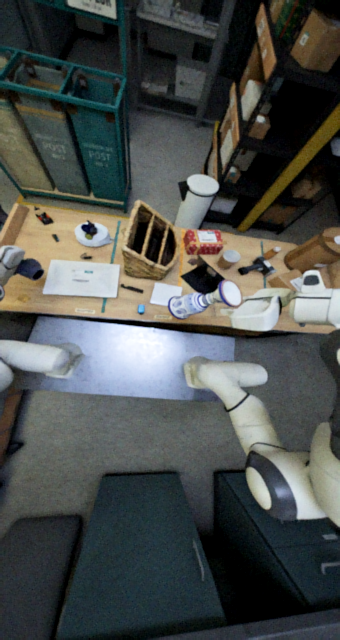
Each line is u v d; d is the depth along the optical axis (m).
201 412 1.552
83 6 1.033
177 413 1.522
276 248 1.044
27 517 1.194
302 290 0.316
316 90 1.274
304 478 0.322
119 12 1.047
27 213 0.929
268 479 0.320
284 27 1.062
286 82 1.619
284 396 1.705
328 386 1.804
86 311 0.821
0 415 1.067
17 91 1.145
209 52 3.117
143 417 1.474
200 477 1.408
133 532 0.877
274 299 0.351
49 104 1.199
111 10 1.040
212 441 1.497
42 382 0.816
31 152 1.505
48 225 0.926
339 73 1.080
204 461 1.445
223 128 1.915
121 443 1.397
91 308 0.829
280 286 0.969
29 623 0.725
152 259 0.932
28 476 1.257
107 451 1.368
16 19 1.890
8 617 0.739
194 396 0.897
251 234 2.277
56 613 0.766
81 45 3.000
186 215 1.827
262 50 1.143
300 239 2.383
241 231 2.254
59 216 0.953
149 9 1.925
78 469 1.310
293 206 1.977
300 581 0.720
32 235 0.896
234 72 3.340
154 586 0.681
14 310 0.779
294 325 0.967
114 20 1.072
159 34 3.011
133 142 2.467
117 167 1.592
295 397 1.719
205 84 2.349
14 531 1.097
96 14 1.056
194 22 2.038
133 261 0.739
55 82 1.321
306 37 0.968
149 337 0.952
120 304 0.856
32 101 1.189
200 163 2.545
